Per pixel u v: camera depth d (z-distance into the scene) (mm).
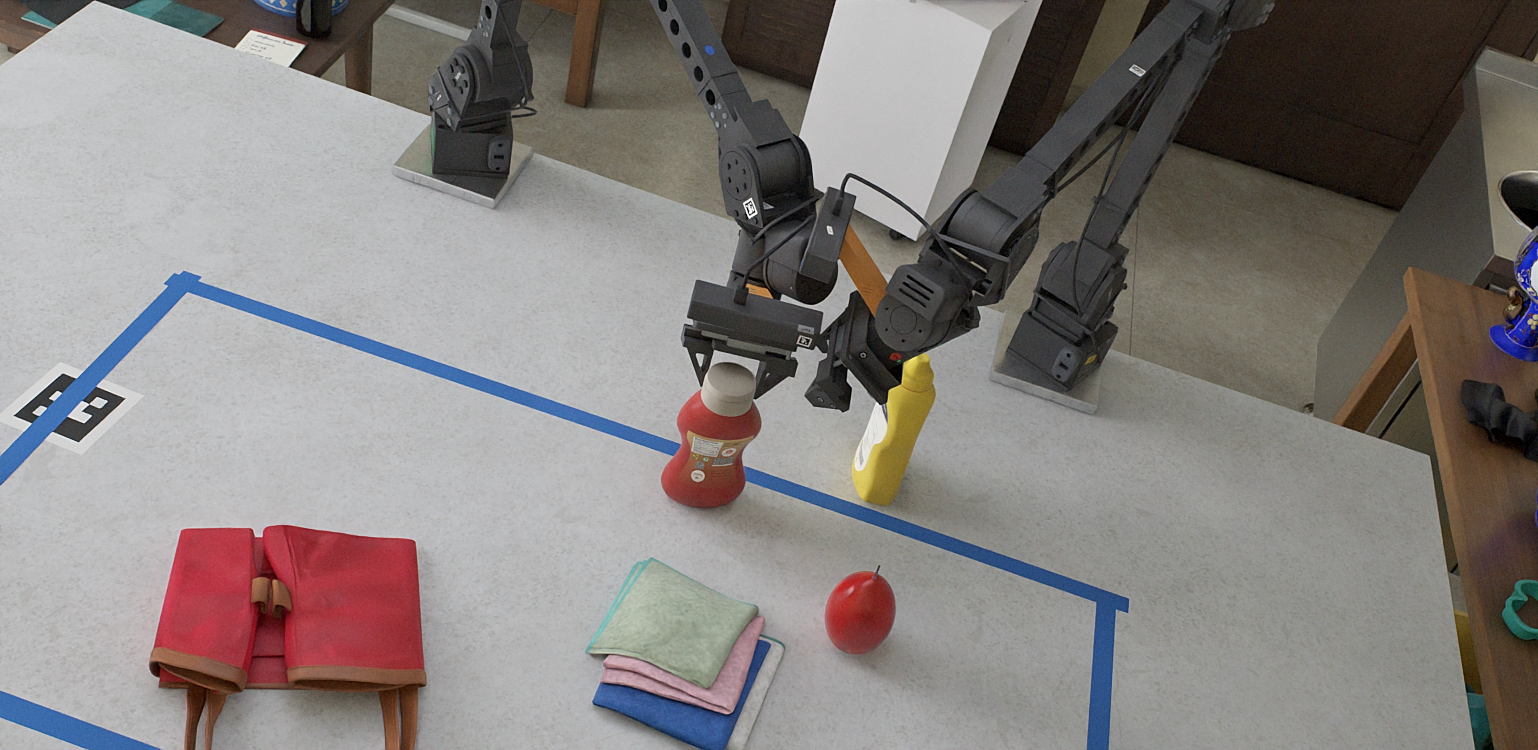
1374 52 3911
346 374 1591
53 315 1561
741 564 1516
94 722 1233
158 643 1258
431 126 1903
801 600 1498
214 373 1550
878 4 3202
